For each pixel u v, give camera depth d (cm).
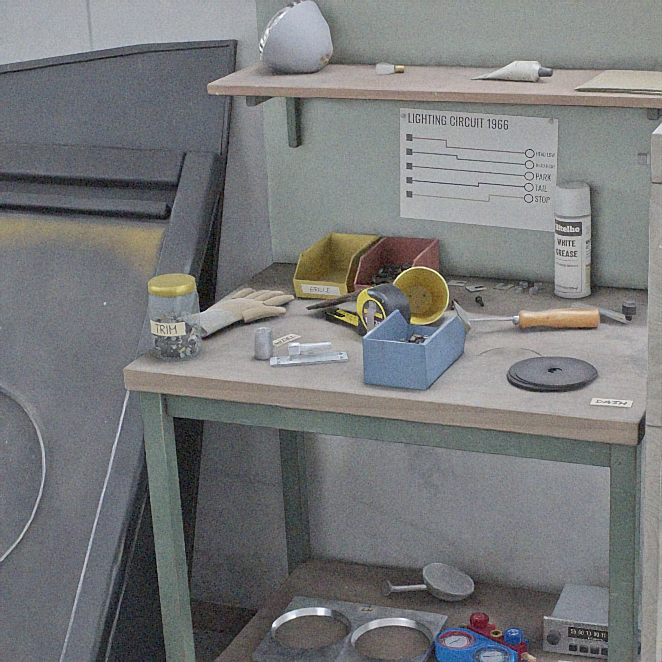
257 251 318.4
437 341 246.0
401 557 330.6
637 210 279.7
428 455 319.6
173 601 275.9
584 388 241.1
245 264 320.5
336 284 285.3
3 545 291.2
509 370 247.1
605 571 313.2
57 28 318.7
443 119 288.0
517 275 292.7
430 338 243.5
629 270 284.0
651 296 219.6
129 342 293.8
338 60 292.1
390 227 299.4
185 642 279.1
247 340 269.4
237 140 311.8
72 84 318.9
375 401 243.4
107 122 315.6
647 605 235.9
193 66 307.4
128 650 314.3
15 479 295.0
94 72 316.8
